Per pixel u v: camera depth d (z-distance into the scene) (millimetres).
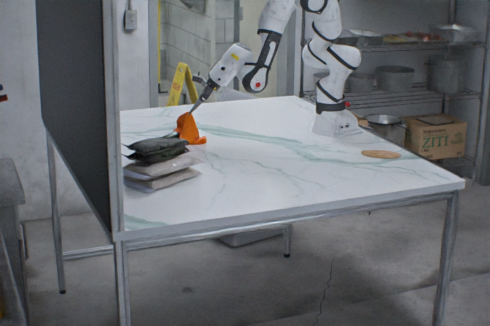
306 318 3576
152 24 4597
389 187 2662
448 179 2748
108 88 2126
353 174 2792
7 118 4432
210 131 3318
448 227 2793
